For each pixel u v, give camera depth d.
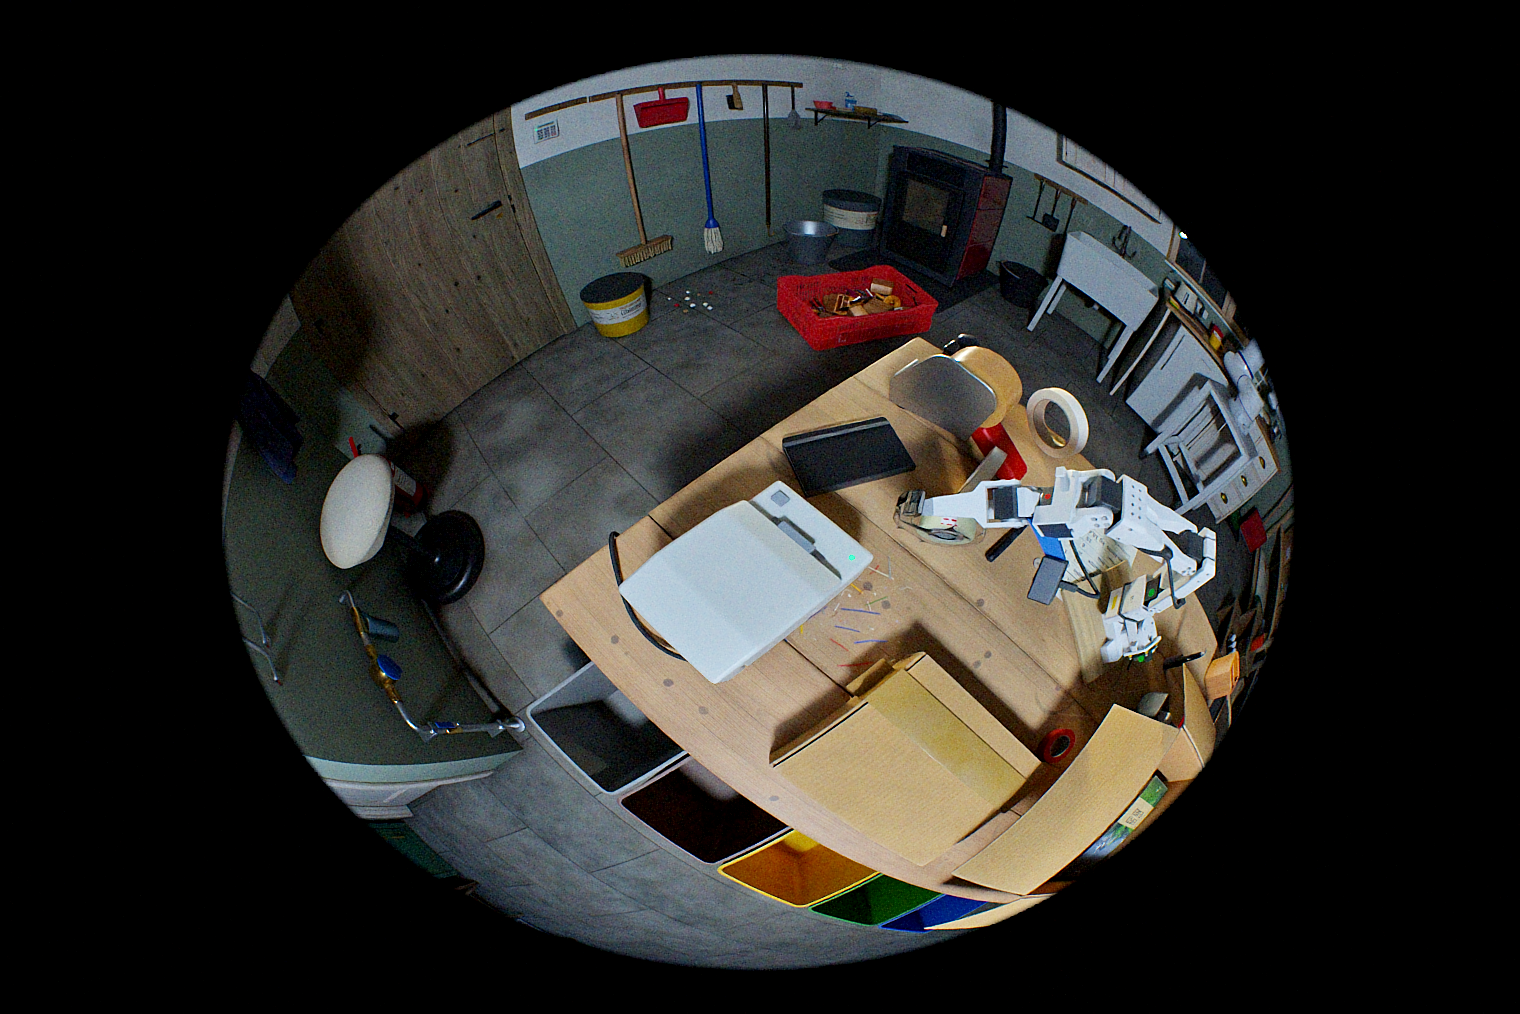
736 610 0.350
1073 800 0.226
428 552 1.227
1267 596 0.826
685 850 0.638
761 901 0.795
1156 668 0.392
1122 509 0.251
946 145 1.313
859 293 1.849
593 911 0.673
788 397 1.647
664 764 0.746
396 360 1.221
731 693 0.432
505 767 1.041
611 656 0.449
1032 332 1.890
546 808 0.977
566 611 0.471
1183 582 0.248
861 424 0.555
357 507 0.773
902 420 0.576
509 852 0.821
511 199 0.966
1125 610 0.361
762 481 0.538
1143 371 1.513
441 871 0.464
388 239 0.650
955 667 0.434
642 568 0.370
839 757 0.347
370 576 1.026
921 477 0.538
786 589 0.362
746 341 1.793
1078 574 0.472
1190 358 1.004
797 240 1.912
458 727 0.792
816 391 1.660
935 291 2.003
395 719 0.623
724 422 1.601
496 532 1.428
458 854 0.714
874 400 0.591
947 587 0.476
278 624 0.354
